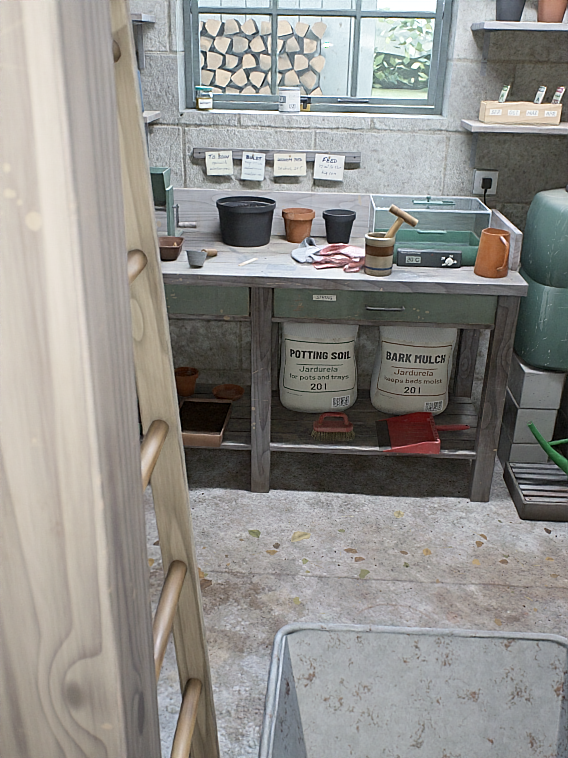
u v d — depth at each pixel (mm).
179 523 1198
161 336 1066
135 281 1033
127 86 929
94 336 543
